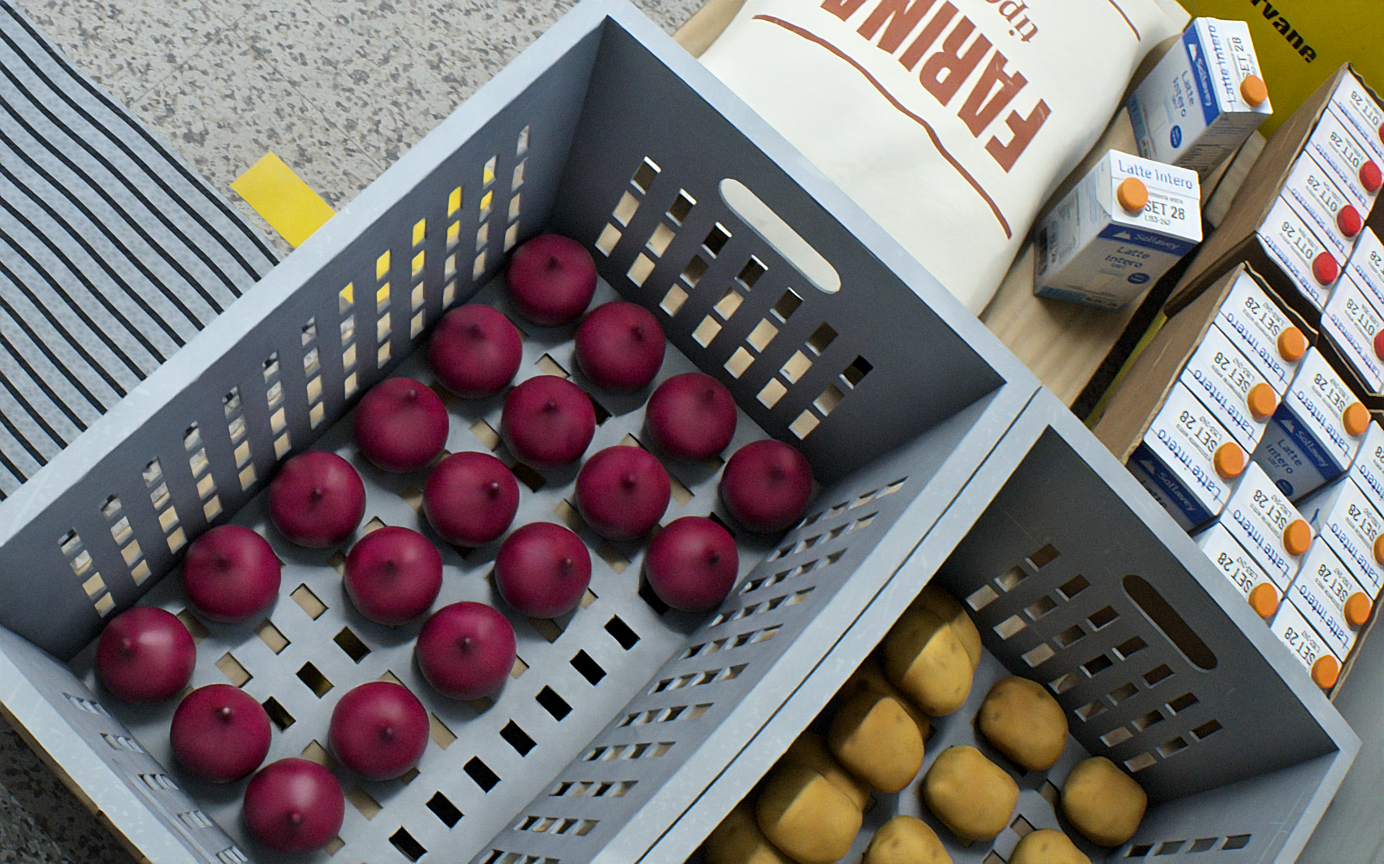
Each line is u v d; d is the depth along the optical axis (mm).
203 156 1461
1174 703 1087
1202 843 1043
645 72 1078
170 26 1517
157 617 1093
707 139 1068
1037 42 1228
